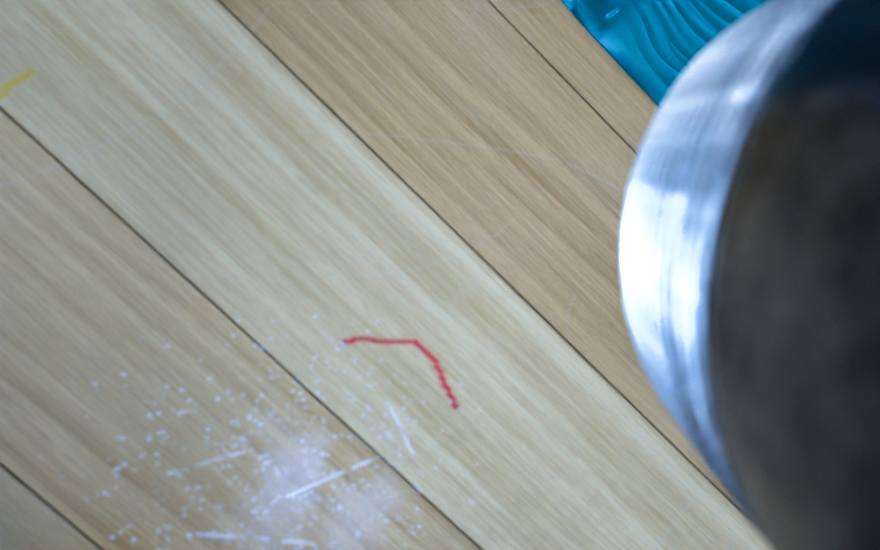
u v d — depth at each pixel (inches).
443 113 7.02
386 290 6.66
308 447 6.31
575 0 7.53
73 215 6.04
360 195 6.71
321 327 6.46
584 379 7.07
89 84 6.20
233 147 6.45
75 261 6.00
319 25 6.80
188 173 6.33
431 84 7.03
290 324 6.40
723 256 2.08
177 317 6.16
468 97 7.11
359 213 6.68
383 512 6.41
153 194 6.23
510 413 6.83
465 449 6.67
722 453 2.42
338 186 6.66
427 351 6.68
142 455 5.96
